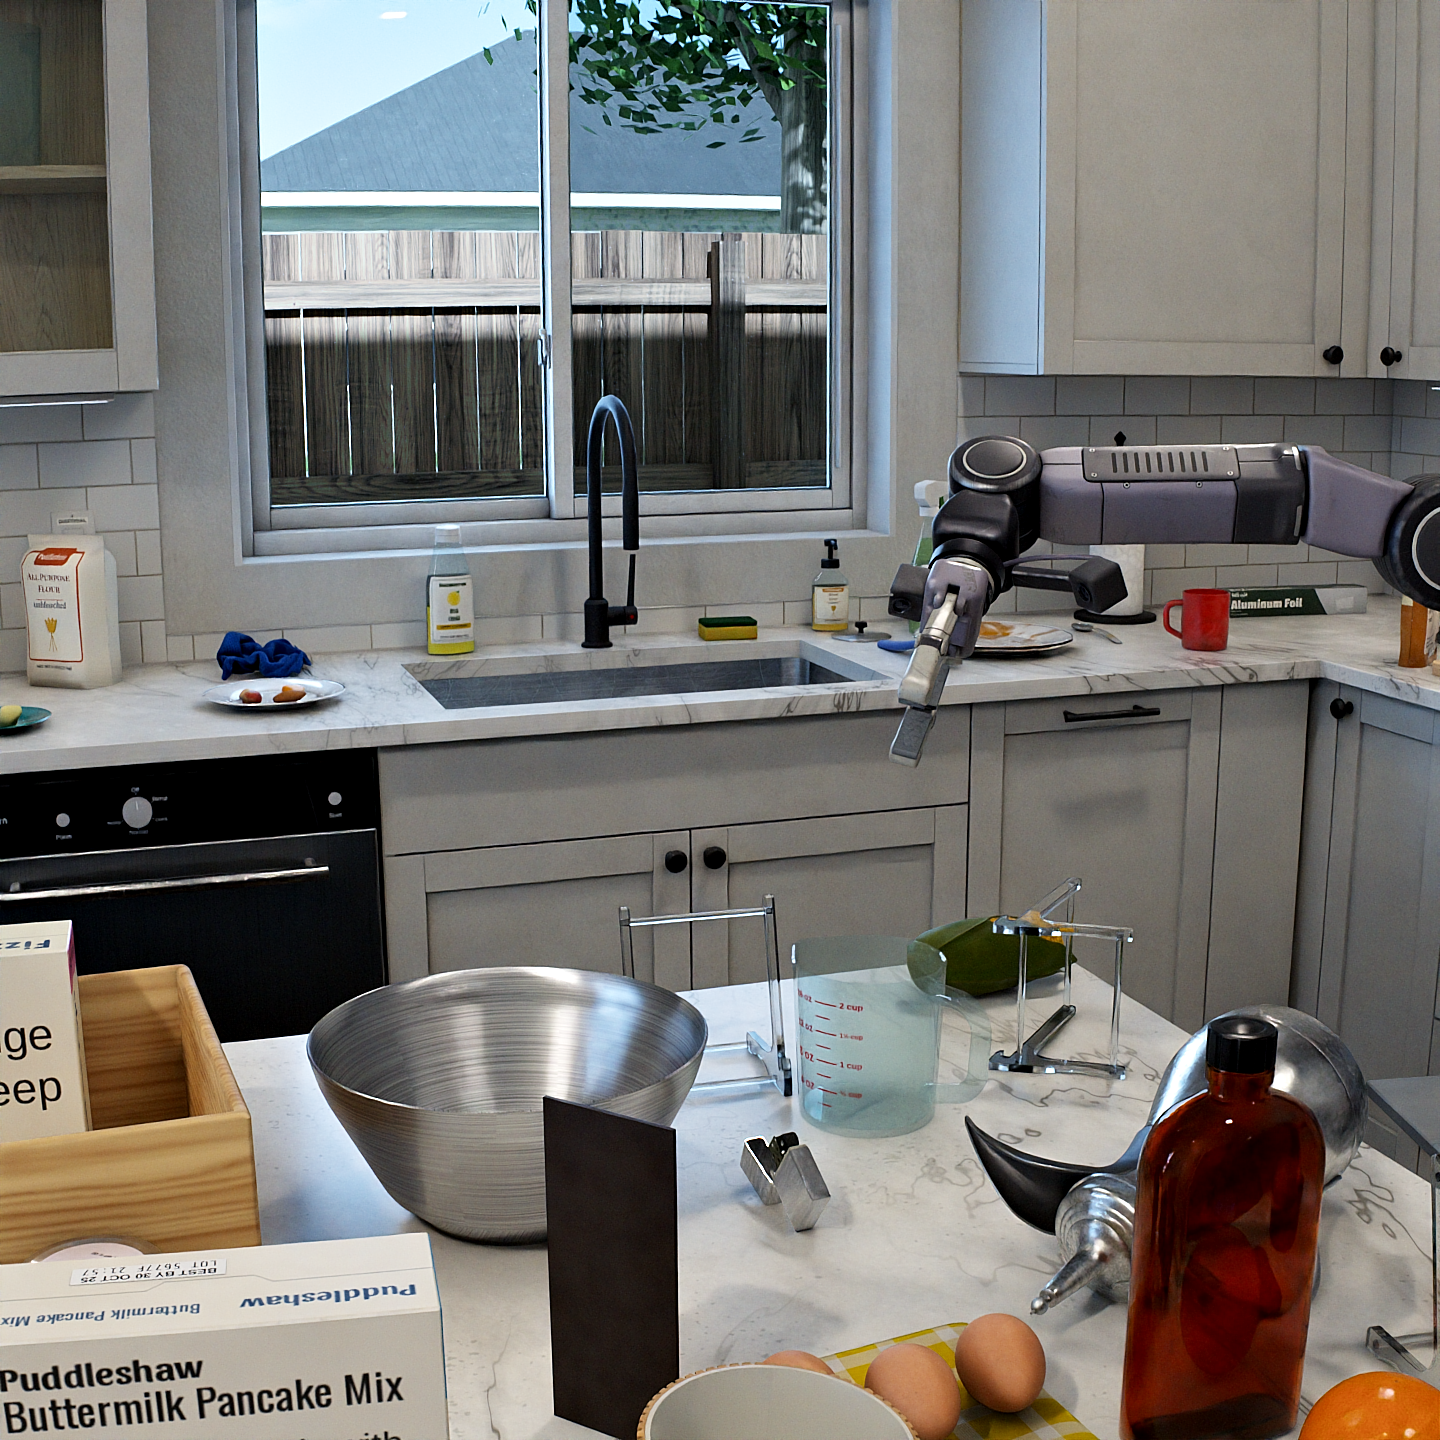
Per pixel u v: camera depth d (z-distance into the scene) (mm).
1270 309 3237
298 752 2597
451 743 2621
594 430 3096
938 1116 1258
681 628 3337
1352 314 3285
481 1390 923
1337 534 1117
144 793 2484
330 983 2620
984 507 1122
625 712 2668
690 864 2779
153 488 2998
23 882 2455
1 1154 899
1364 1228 1079
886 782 2850
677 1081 1052
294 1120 1253
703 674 3213
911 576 1100
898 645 3087
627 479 2926
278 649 2994
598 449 3120
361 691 2804
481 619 3217
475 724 2601
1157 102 3090
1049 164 3041
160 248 2935
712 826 2784
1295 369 3268
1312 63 3172
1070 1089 1300
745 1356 956
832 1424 692
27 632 2863
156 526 3012
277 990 2597
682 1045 1151
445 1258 1062
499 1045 1213
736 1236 1089
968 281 3342
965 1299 1011
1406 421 3695
